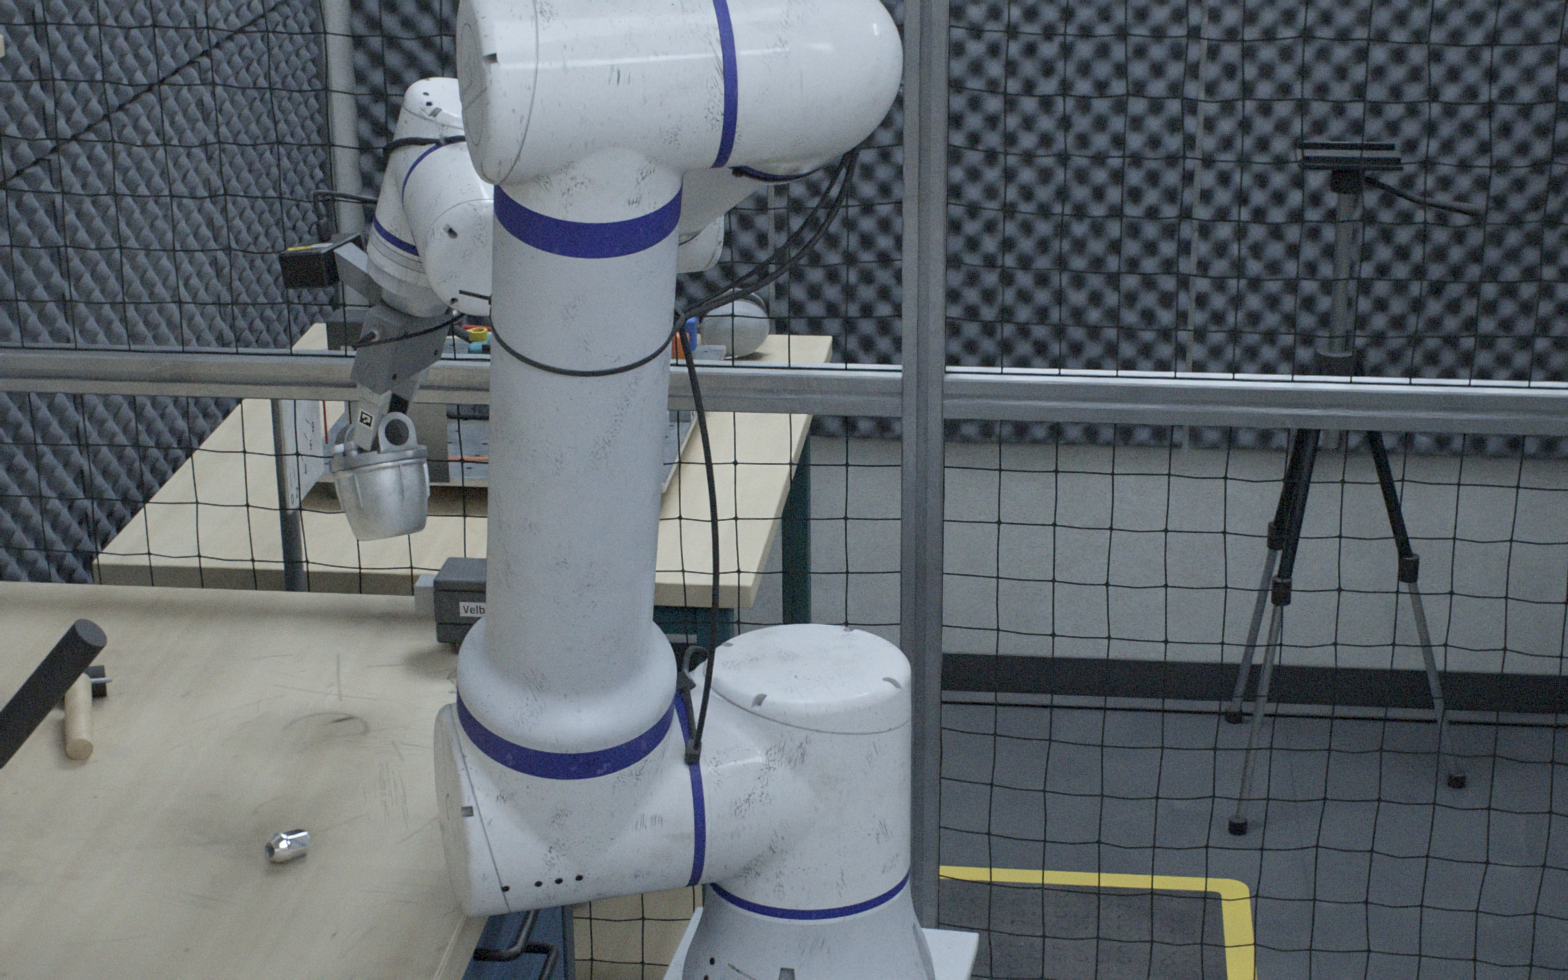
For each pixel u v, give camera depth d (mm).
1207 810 4200
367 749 2356
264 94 4049
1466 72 4149
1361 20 4145
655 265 1690
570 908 2736
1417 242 4255
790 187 4329
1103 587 4526
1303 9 4147
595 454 1759
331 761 2335
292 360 2662
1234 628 4526
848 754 2000
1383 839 4107
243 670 2514
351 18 4314
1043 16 4188
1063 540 4505
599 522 1797
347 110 4382
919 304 2577
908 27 2477
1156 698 4582
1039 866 4037
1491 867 4022
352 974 2004
